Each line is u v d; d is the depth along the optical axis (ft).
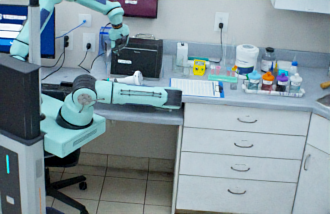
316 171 12.116
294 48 13.420
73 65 13.782
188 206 12.889
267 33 13.296
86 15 13.246
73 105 9.296
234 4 13.046
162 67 12.872
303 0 11.957
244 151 12.273
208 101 11.738
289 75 12.978
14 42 9.874
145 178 14.561
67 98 9.432
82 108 9.241
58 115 9.506
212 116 11.964
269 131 12.061
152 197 13.886
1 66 8.818
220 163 12.411
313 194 12.316
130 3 12.983
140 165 14.806
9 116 9.097
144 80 12.224
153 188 14.210
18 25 12.659
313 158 12.092
